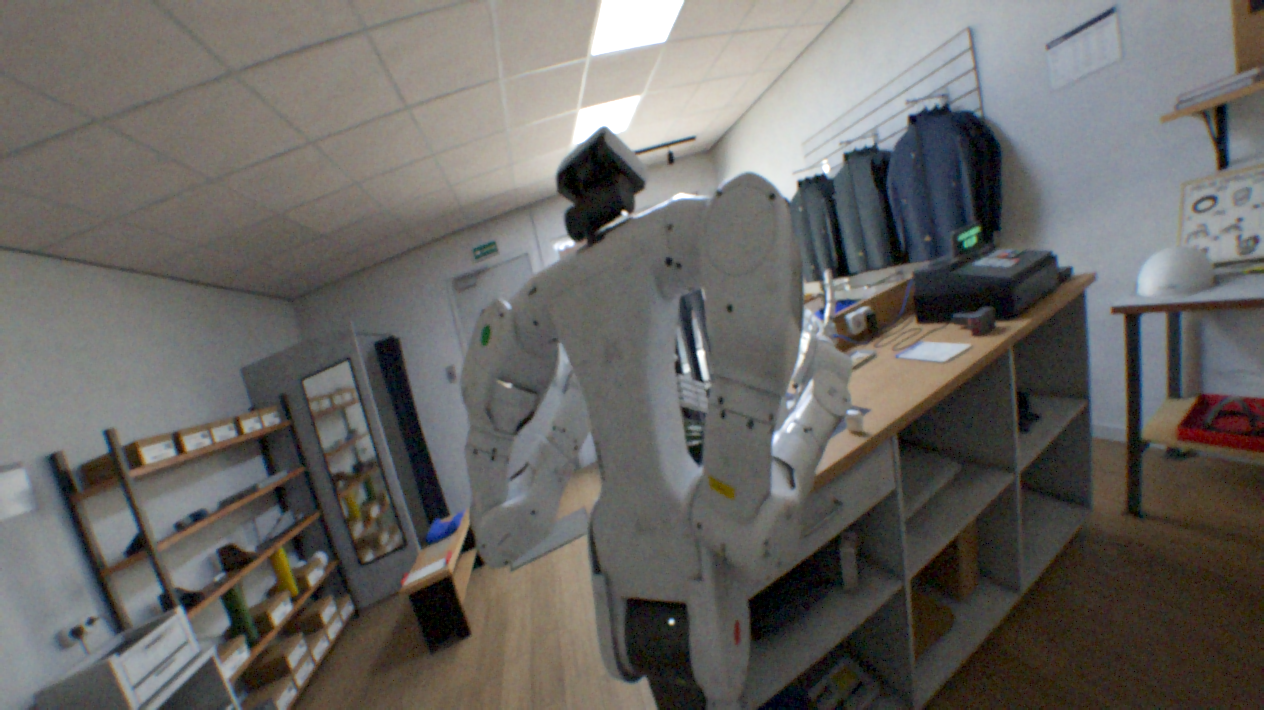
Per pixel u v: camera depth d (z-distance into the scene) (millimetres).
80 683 1209
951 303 1362
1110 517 1412
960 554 1296
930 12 2133
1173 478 1410
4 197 1215
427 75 1875
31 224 1386
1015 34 1761
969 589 1332
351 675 2447
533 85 2368
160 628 1469
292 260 3031
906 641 1068
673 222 457
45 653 1277
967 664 1218
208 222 2037
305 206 2416
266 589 2584
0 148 1062
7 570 1222
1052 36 1619
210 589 1980
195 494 2206
